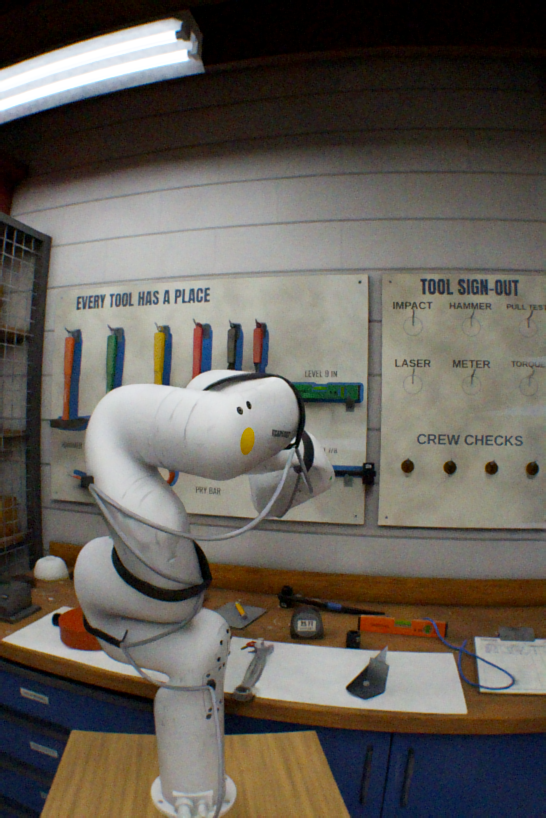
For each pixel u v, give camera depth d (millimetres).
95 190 1712
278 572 1522
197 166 1626
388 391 1461
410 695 910
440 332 1430
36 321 1705
